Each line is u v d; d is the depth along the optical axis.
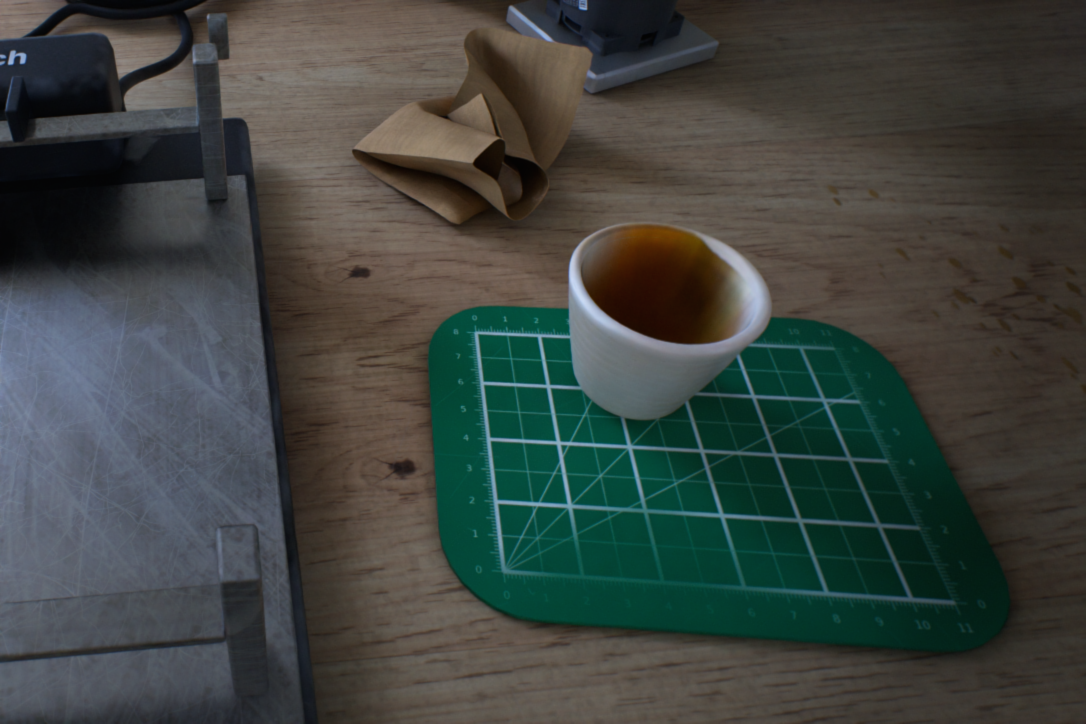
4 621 0.223
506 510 0.309
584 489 0.314
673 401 0.311
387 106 0.482
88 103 0.380
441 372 0.352
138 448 0.306
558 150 0.435
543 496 0.312
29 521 0.288
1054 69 0.480
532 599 0.287
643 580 0.290
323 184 0.439
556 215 0.416
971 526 0.298
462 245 0.405
